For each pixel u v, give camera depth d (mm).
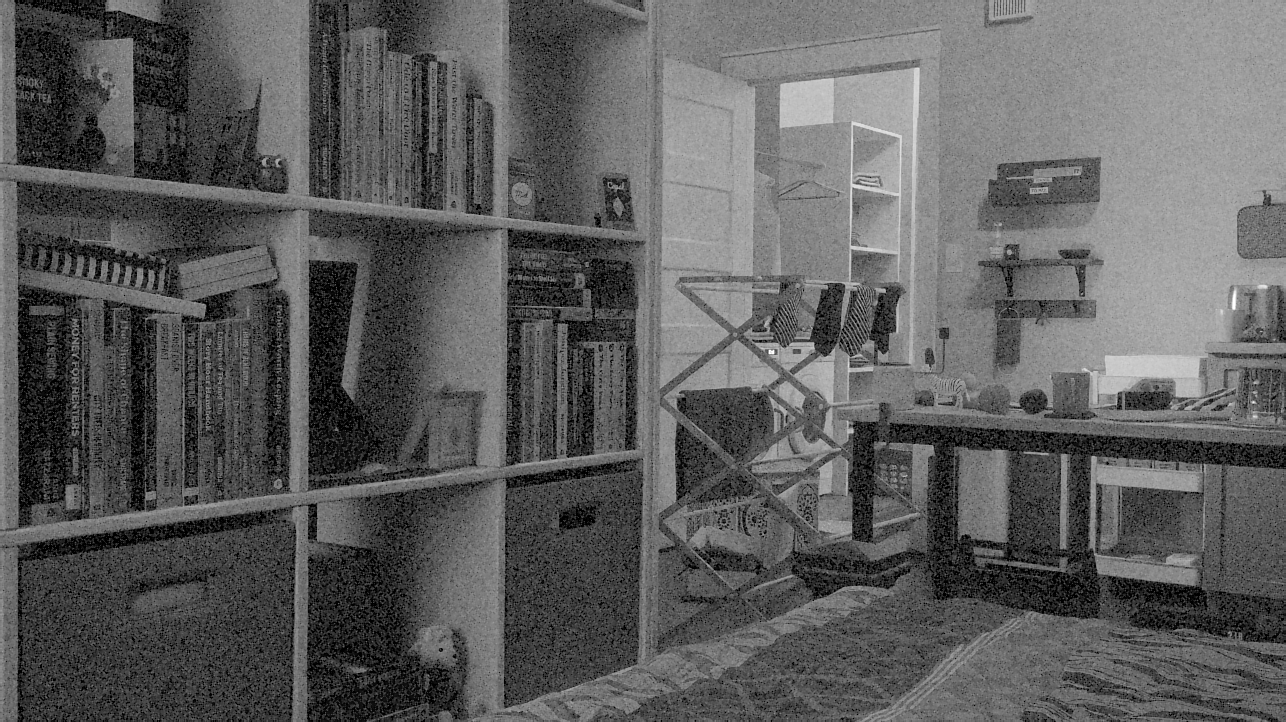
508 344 1848
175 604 1421
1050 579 3397
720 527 5076
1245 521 4209
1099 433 2847
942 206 5316
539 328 1902
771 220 6425
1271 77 4606
